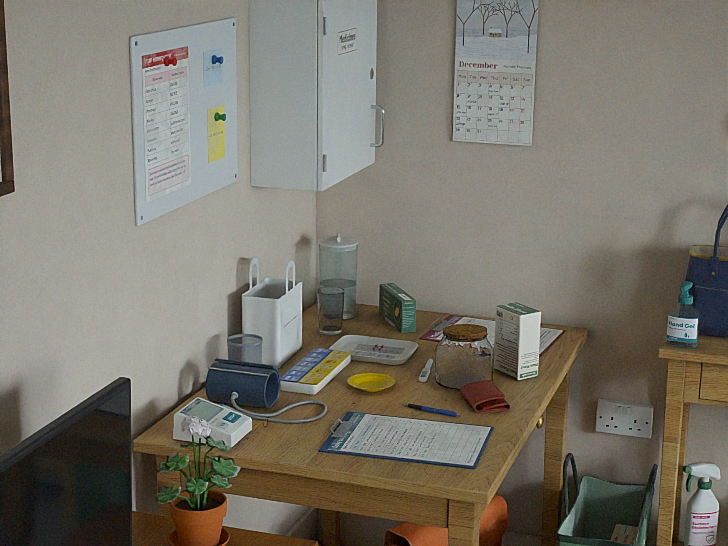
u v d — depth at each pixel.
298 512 3.896
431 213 3.687
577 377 3.669
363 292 3.808
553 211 3.579
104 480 2.309
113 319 2.744
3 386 2.389
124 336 2.796
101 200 2.653
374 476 2.669
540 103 3.520
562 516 3.782
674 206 3.476
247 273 3.375
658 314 3.557
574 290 3.613
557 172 3.550
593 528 3.723
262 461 2.740
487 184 3.618
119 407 2.329
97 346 2.693
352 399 3.070
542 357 3.368
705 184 3.438
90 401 2.247
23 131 2.372
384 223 3.738
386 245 3.752
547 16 3.461
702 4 3.335
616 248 3.550
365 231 3.761
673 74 3.397
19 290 2.408
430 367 3.269
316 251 3.823
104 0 2.592
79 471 2.221
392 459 2.742
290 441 2.830
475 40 3.525
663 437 3.324
